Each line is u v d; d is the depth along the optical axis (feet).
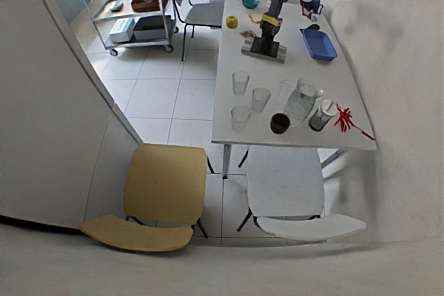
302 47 3.485
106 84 5.825
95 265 0.900
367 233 2.730
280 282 0.937
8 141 1.138
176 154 3.403
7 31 0.936
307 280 0.930
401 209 2.109
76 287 0.505
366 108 3.042
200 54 6.567
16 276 0.375
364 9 2.799
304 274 1.091
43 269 0.552
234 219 4.361
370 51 2.825
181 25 7.334
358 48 3.157
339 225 2.166
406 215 2.001
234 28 3.561
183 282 0.893
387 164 2.494
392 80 2.380
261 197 3.166
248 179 3.271
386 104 2.541
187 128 5.284
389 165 2.449
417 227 1.780
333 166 4.115
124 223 2.308
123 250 1.758
